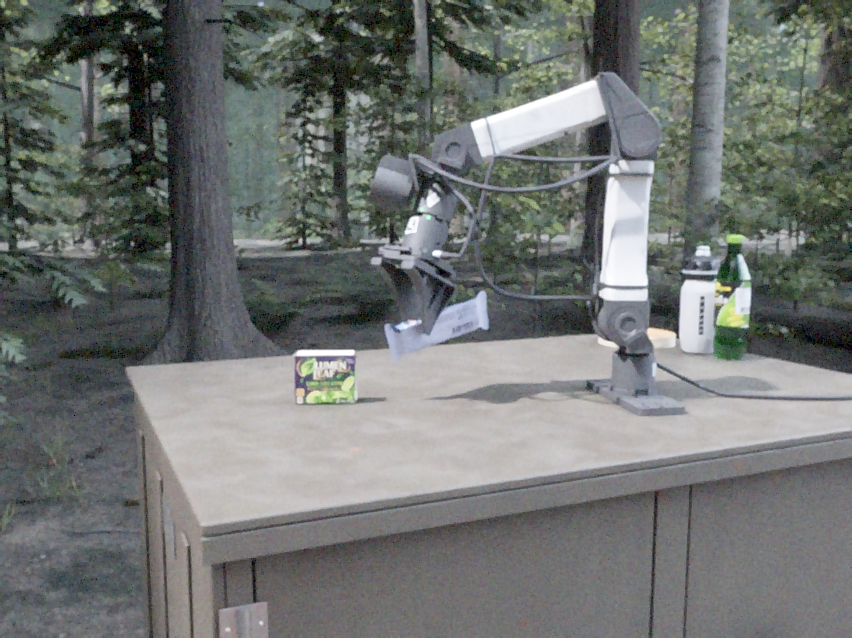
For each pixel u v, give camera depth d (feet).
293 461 3.001
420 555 2.847
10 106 11.463
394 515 2.656
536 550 3.044
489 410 3.775
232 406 3.841
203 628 2.728
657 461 3.076
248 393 4.114
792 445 3.358
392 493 2.664
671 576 3.326
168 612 3.689
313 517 2.543
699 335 5.216
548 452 3.120
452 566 2.905
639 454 3.097
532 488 2.862
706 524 3.374
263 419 3.603
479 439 3.295
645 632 3.309
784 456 3.344
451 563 2.902
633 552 3.234
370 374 4.599
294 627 2.688
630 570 3.239
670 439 3.302
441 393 4.124
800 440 3.371
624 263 3.844
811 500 3.611
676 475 3.122
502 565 2.991
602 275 3.965
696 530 3.356
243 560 2.588
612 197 3.821
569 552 3.107
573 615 3.150
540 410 3.777
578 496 2.946
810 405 3.887
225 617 2.577
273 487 2.719
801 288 16.120
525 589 3.045
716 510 3.388
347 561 2.737
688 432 3.407
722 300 4.998
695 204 18.651
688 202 18.851
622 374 3.918
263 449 3.151
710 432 3.408
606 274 3.884
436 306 3.860
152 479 4.051
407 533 2.817
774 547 3.552
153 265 12.347
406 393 4.122
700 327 5.208
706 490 3.352
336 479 2.801
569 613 3.141
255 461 3.000
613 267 3.846
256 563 2.610
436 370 4.718
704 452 3.166
